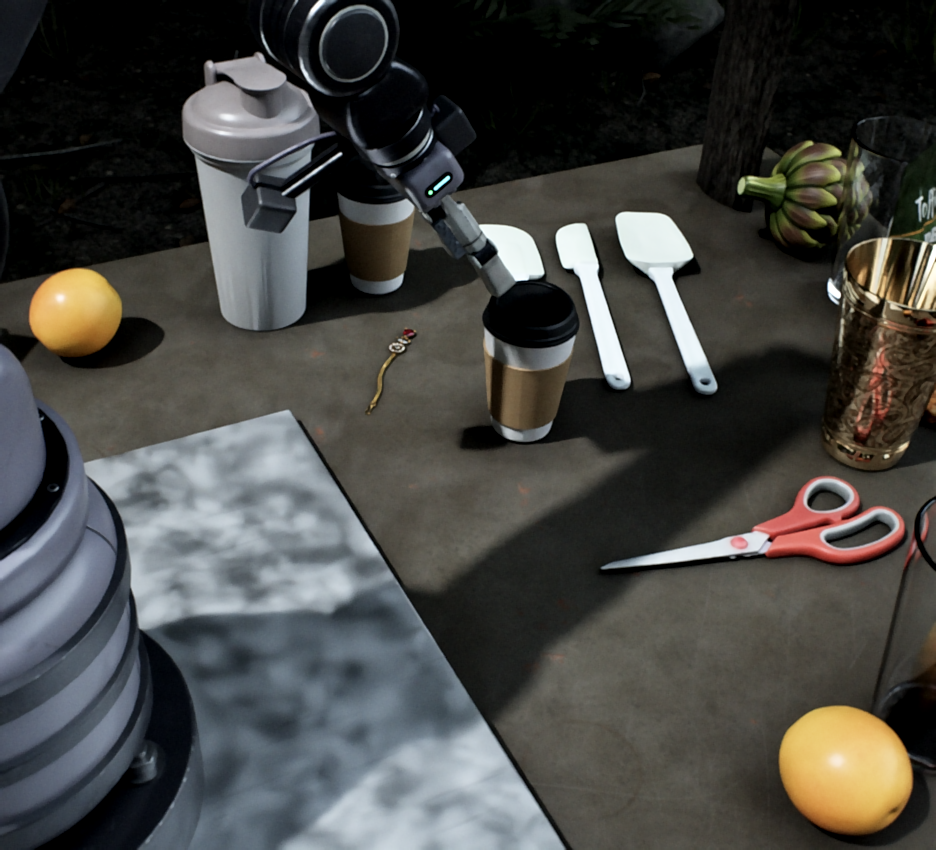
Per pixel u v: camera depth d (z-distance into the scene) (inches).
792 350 39.81
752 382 38.36
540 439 35.73
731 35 43.71
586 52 137.63
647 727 27.93
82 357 37.79
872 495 34.47
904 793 24.75
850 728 25.03
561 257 42.96
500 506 33.44
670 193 47.68
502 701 28.33
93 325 36.40
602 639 29.92
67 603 19.71
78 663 19.93
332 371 37.81
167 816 23.03
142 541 31.06
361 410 36.39
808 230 42.98
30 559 18.73
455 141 28.03
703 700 28.60
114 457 33.49
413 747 26.61
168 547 30.94
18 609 19.17
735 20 43.22
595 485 34.28
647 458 35.28
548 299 33.79
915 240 33.78
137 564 30.43
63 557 19.54
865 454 34.78
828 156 42.62
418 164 27.41
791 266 43.88
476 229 29.12
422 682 28.00
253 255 37.30
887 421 33.81
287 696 27.52
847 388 33.82
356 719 27.12
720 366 38.94
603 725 27.93
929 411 36.75
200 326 39.34
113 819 22.87
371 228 39.10
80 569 20.12
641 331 40.25
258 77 34.55
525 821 25.31
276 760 26.18
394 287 41.18
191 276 41.58
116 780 22.23
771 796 26.63
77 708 20.62
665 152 50.40
